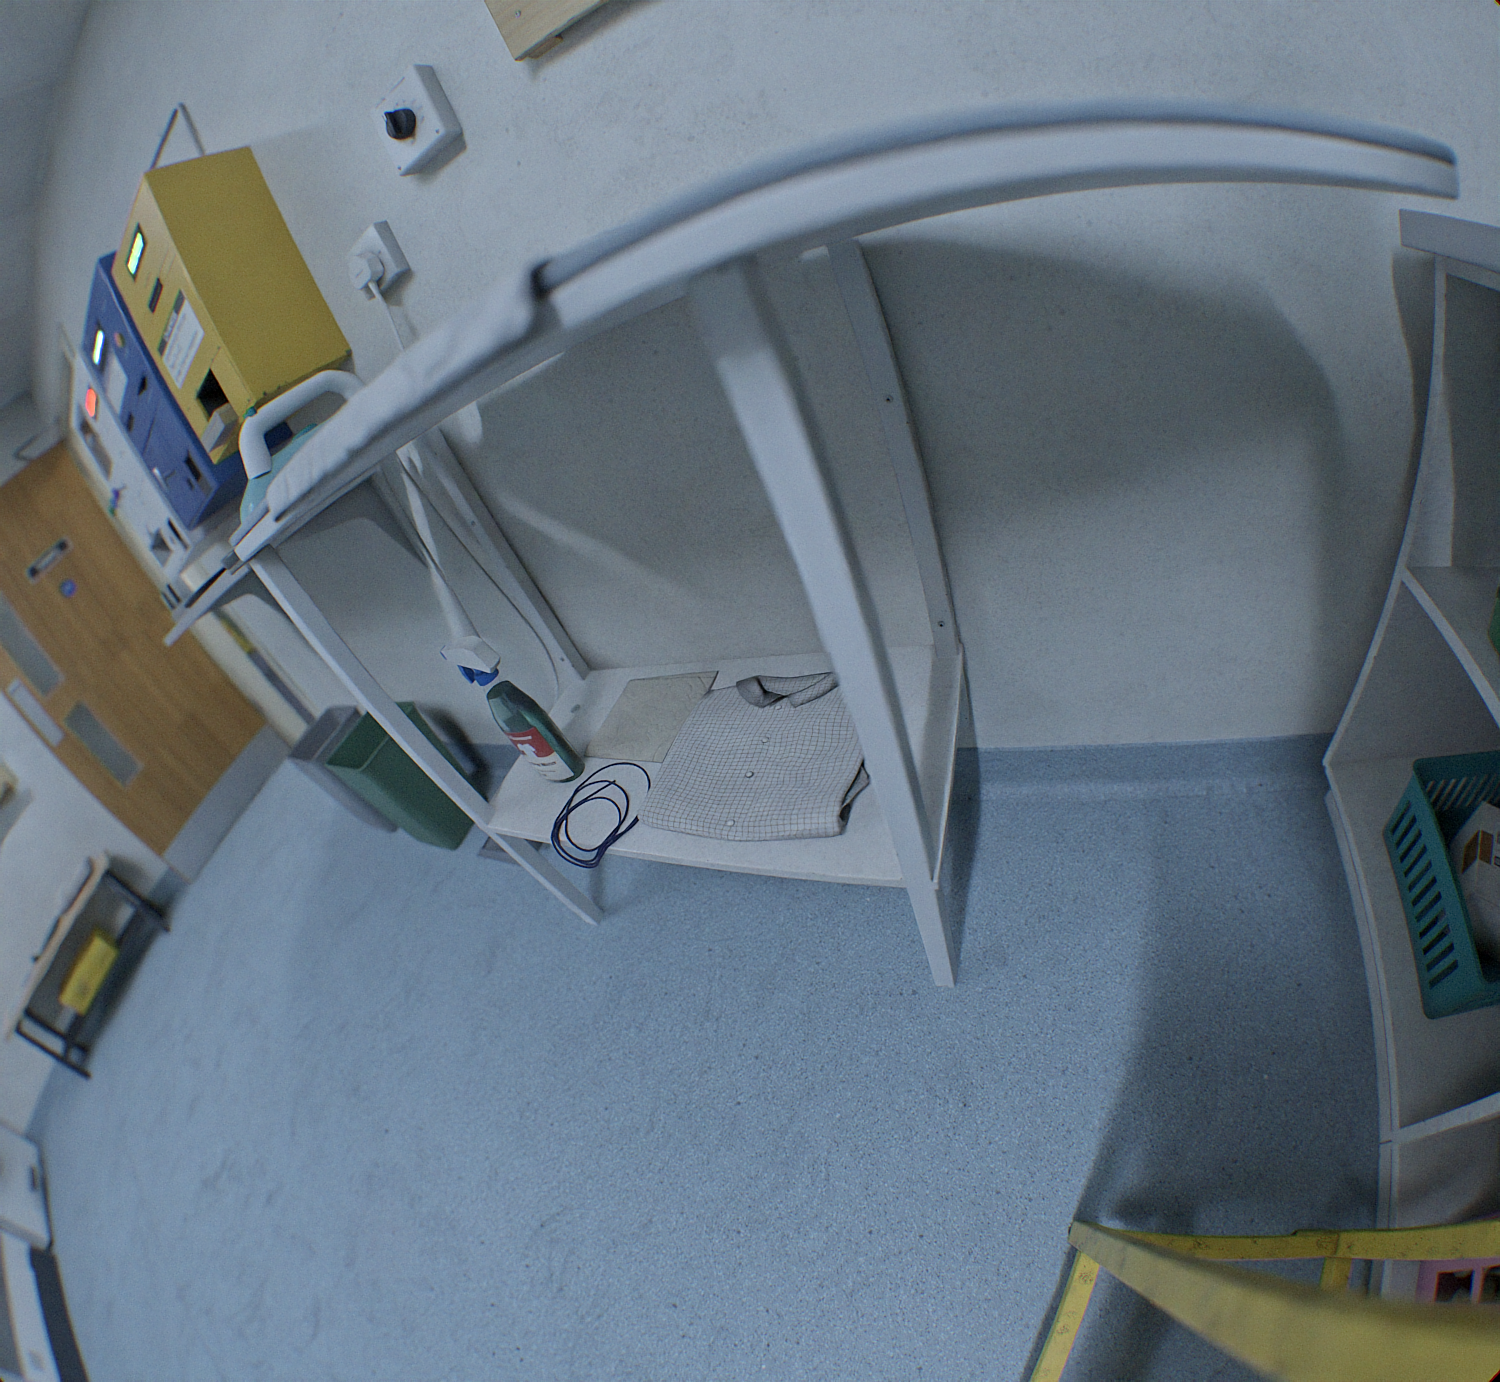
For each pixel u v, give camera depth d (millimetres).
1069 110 115
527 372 666
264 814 2044
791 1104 682
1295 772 682
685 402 644
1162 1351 245
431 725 1539
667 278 182
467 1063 878
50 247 546
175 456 724
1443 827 407
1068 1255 396
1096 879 756
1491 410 210
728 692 860
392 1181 700
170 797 1830
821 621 344
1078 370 471
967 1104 598
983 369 509
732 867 634
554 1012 920
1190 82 220
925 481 600
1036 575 656
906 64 309
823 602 334
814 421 279
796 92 356
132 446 766
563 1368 415
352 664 651
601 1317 480
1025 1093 578
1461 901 273
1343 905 518
